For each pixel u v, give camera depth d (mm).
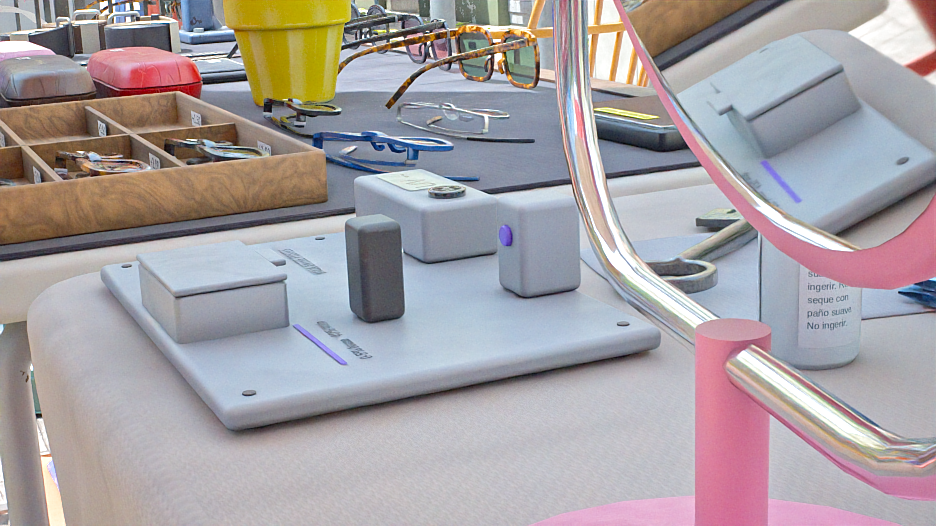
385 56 1465
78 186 675
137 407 432
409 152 764
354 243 472
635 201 699
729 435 253
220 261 492
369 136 816
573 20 331
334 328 472
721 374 251
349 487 365
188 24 1727
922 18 185
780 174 252
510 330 461
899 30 192
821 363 438
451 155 858
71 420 476
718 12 255
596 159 332
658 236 624
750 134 260
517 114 1015
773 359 239
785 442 382
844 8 206
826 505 342
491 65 1193
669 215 665
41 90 1011
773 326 442
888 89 201
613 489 357
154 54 1105
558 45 334
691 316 269
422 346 449
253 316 470
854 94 213
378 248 469
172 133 851
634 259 307
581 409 415
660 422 401
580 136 333
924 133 196
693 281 515
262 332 471
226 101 1160
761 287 446
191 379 435
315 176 727
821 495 347
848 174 224
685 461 373
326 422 413
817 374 436
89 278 593
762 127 253
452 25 6551
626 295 300
